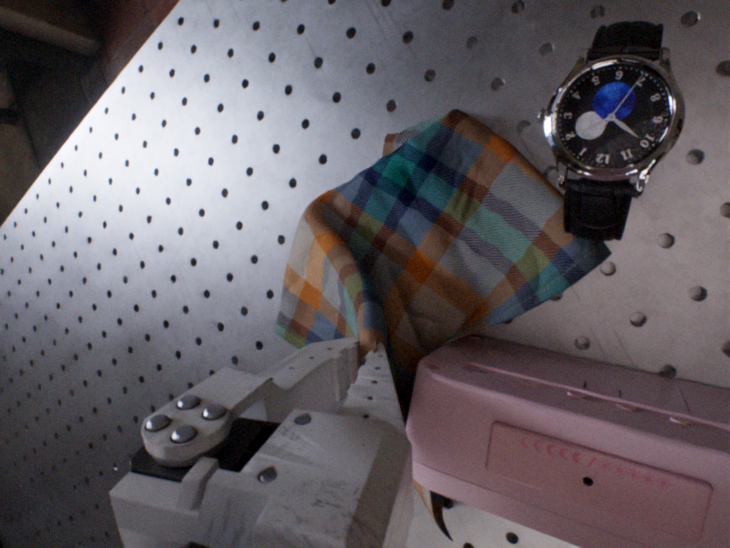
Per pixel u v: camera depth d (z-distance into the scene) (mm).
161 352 348
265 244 294
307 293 268
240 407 126
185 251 329
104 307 379
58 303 415
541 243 206
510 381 167
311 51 270
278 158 285
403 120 245
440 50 233
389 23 245
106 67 1583
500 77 220
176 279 335
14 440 470
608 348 205
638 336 199
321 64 275
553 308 215
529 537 226
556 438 146
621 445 137
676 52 186
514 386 162
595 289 206
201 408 123
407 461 115
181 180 327
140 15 1481
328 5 262
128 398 371
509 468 151
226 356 316
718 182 182
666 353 195
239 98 297
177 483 109
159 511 102
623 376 187
